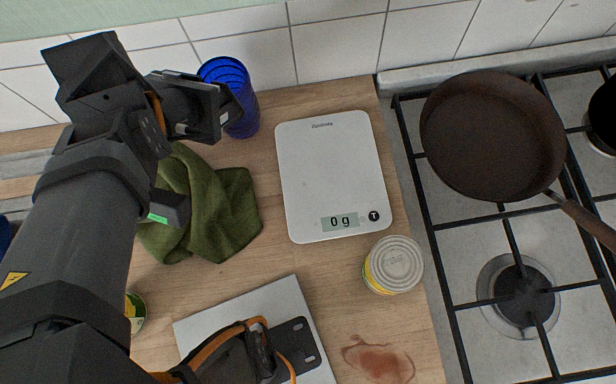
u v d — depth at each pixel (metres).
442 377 0.524
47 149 0.648
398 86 0.682
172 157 0.608
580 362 0.564
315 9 0.517
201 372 0.288
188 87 0.427
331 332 0.547
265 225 0.600
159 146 0.327
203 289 0.571
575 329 0.578
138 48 0.530
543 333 0.539
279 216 0.604
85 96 0.321
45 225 0.201
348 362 0.533
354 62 0.645
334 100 0.670
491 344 0.574
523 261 0.610
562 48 0.679
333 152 0.618
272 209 0.608
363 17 0.547
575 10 0.611
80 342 0.130
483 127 0.641
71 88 0.318
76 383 0.121
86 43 0.318
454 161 0.622
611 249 0.513
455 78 0.630
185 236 0.591
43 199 0.225
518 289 0.574
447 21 0.584
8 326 0.141
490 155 0.624
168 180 0.584
